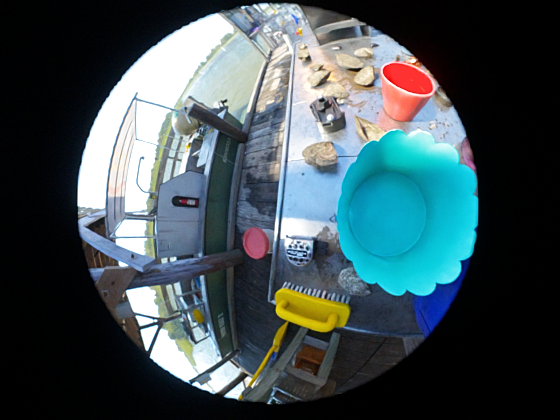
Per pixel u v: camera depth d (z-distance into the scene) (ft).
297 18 0.873
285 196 0.980
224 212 6.072
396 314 0.413
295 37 5.062
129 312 1.090
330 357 1.767
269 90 5.554
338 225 0.406
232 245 5.612
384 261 0.470
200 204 5.084
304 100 0.948
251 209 5.261
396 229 0.531
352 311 0.595
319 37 0.851
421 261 0.318
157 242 3.591
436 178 0.298
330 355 1.840
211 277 5.189
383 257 0.533
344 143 0.753
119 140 2.117
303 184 0.906
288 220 0.948
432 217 0.368
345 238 0.454
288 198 0.964
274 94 5.298
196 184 5.152
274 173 4.767
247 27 3.019
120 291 1.101
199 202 5.357
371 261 0.479
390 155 0.432
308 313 0.640
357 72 0.648
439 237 0.282
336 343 2.264
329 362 1.595
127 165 4.299
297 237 0.895
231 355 4.489
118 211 3.311
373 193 0.634
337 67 0.753
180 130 5.361
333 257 0.739
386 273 0.371
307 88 0.937
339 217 0.424
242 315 5.217
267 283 4.511
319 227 0.815
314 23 0.707
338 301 0.647
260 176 5.147
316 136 0.871
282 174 0.978
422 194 0.446
